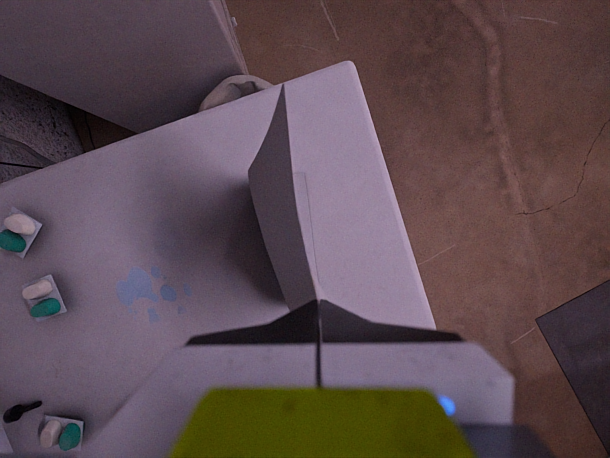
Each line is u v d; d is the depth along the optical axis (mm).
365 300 278
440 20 1125
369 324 76
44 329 289
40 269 285
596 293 1173
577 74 1125
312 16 1137
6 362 293
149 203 277
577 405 1220
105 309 286
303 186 269
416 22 1128
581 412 1222
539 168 1154
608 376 1196
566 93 1131
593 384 1200
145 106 887
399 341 63
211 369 54
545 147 1148
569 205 1161
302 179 269
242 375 52
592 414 1210
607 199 1156
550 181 1157
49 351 291
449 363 51
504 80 1134
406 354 55
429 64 1138
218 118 269
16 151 894
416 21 1127
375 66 1144
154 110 931
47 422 283
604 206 1158
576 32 1114
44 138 1020
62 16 496
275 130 148
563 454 1237
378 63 1143
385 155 1168
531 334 1203
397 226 272
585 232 1167
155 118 989
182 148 272
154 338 286
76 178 277
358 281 277
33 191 279
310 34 1142
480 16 1119
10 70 576
